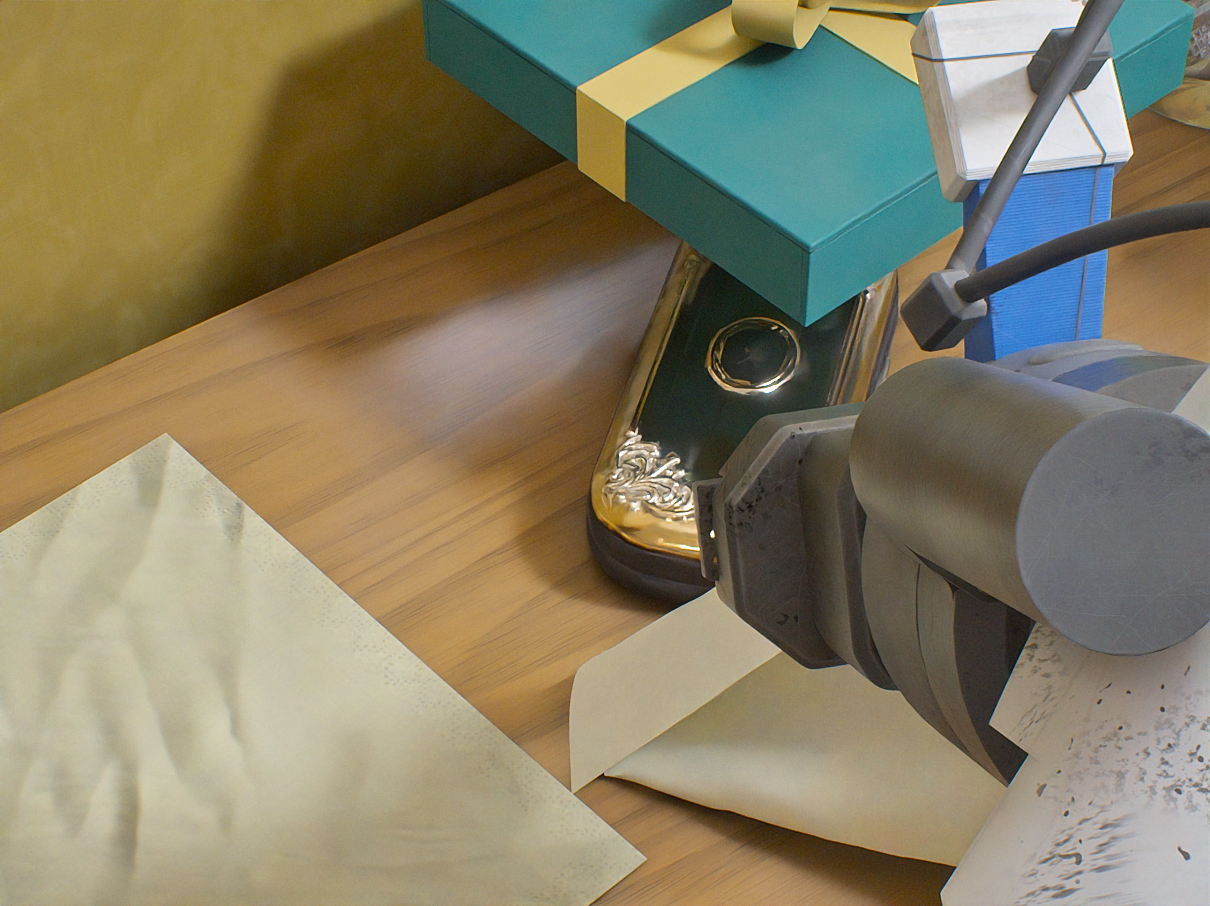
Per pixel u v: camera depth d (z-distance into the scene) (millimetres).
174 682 735
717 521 544
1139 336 844
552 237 882
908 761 661
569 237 882
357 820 699
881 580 466
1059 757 360
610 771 709
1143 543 330
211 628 750
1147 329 846
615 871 686
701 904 679
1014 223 468
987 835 368
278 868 687
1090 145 464
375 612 756
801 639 538
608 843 693
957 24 468
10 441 810
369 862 688
